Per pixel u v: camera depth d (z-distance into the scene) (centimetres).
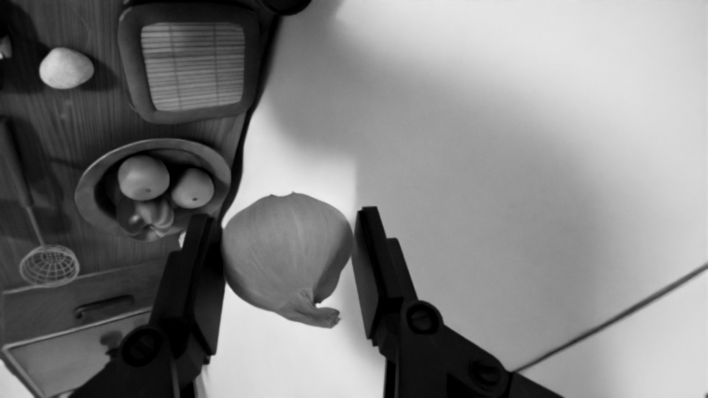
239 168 55.6
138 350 7.5
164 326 8.5
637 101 15.4
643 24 14.7
